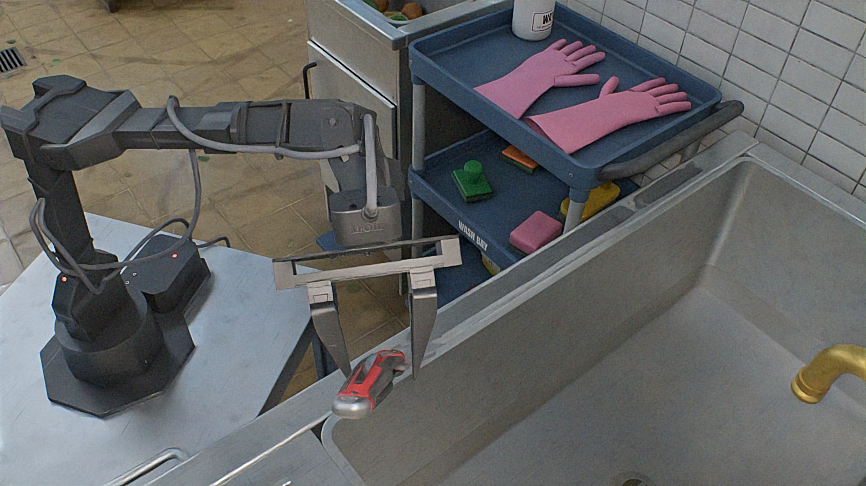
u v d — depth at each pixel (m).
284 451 0.779
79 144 0.630
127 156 2.470
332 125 0.556
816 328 1.222
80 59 2.923
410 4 1.697
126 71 2.865
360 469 0.912
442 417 0.984
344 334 1.950
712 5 1.232
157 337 0.972
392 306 2.028
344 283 2.084
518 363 1.049
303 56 2.989
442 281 1.770
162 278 1.023
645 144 1.141
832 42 1.090
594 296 1.094
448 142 1.754
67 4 3.273
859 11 1.036
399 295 2.059
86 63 2.901
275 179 2.408
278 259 0.543
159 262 1.046
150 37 3.068
